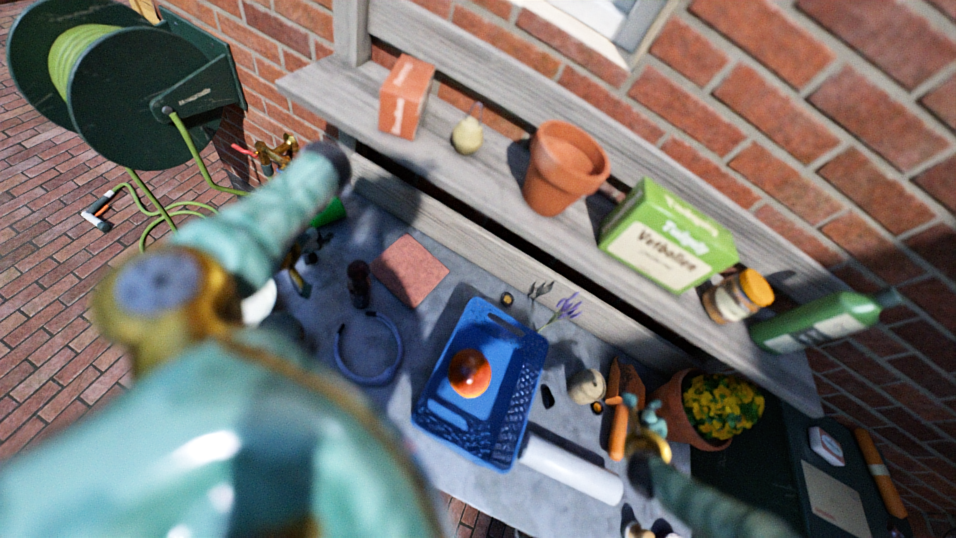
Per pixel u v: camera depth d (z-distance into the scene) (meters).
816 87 0.369
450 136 0.554
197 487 0.125
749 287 0.472
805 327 0.472
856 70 0.339
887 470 0.684
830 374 0.686
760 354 0.535
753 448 0.755
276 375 0.168
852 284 0.519
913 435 0.706
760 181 0.476
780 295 0.601
